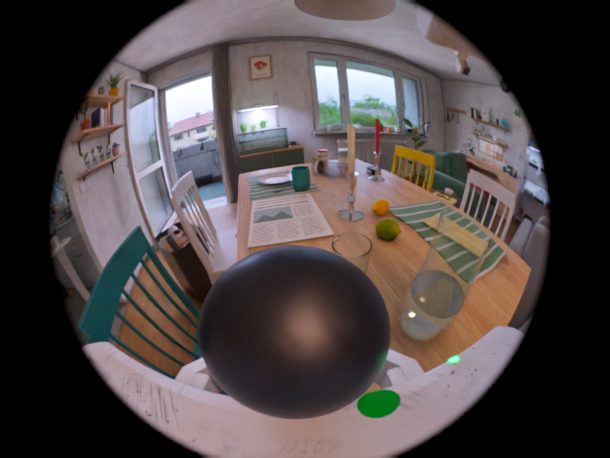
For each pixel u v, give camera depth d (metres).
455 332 0.223
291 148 2.319
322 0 0.314
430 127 3.006
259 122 2.271
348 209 0.623
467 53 0.060
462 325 0.228
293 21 1.221
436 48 1.150
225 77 1.823
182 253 0.994
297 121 2.507
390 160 3.178
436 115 2.934
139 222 1.713
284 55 1.948
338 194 0.797
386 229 0.473
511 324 0.443
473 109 1.966
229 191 2.556
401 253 0.446
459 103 2.352
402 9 0.595
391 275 0.388
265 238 0.546
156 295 1.259
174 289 0.526
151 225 1.752
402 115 2.821
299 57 2.009
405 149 1.193
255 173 1.211
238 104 2.150
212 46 1.484
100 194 0.961
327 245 0.506
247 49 1.764
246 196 0.862
